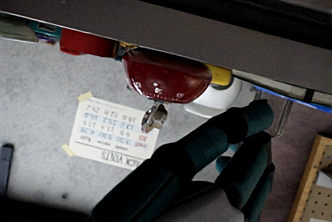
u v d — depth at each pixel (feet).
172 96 0.943
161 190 0.454
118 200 0.445
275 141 2.697
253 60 0.811
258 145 0.576
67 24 0.783
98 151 2.644
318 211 2.746
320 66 0.818
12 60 2.485
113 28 0.788
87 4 0.775
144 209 0.435
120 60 1.874
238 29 0.795
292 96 0.914
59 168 2.665
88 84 2.535
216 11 0.859
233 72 1.362
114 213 0.434
